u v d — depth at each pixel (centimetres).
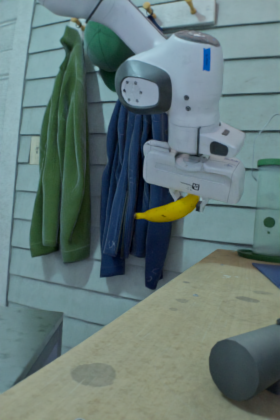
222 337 26.7
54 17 123.6
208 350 23.9
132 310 31.8
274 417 15.7
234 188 54.5
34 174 125.2
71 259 106.8
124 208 96.6
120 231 96.3
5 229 128.8
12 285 128.0
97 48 99.2
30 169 126.3
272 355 16.7
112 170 103.1
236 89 95.9
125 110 98.9
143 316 30.3
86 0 50.6
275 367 16.5
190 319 30.6
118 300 109.9
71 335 116.3
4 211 129.3
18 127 127.8
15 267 127.1
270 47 92.4
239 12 96.2
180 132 51.5
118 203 97.0
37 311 64.6
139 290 106.4
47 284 121.7
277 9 91.8
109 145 102.7
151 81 47.7
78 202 101.8
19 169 128.5
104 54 99.9
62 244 105.6
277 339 18.0
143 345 23.9
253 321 31.3
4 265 128.6
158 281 104.3
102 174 105.9
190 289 42.2
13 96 129.4
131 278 108.0
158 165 61.3
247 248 94.3
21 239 126.4
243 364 16.1
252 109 94.5
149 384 18.5
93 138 115.7
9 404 15.2
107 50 98.8
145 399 16.9
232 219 95.9
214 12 97.3
